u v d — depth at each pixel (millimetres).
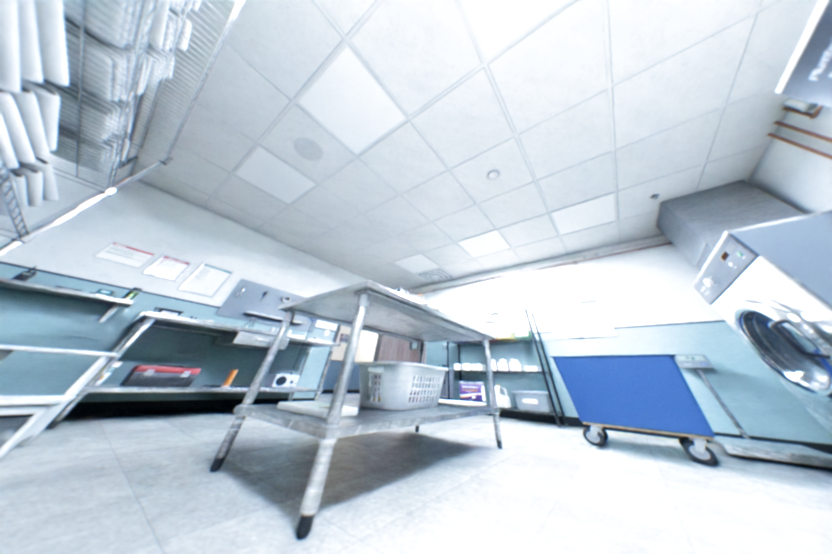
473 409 1302
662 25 1254
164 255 2392
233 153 2115
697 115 1654
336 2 1233
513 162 2065
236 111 1772
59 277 1854
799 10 1184
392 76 1521
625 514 701
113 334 1953
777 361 1142
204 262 2642
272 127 1880
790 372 1086
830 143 1476
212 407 2243
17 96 573
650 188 2258
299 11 1270
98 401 1778
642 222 2714
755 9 1191
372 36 1348
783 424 1698
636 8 1203
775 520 711
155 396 2001
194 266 2556
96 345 1867
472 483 865
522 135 1839
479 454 1226
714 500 826
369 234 3202
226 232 2943
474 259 3713
